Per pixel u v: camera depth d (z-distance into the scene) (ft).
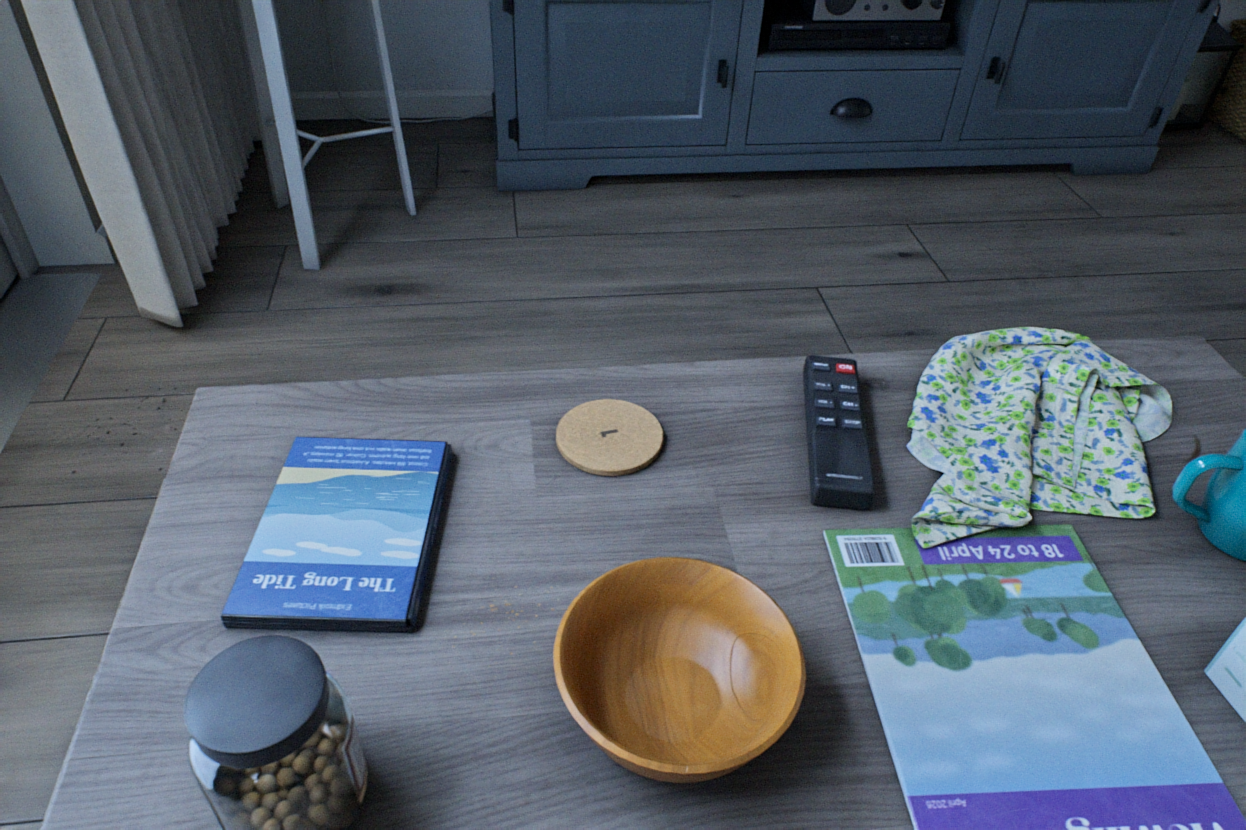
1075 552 2.392
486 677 2.062
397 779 1.872
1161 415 2.822
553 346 5.520
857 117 6.942
